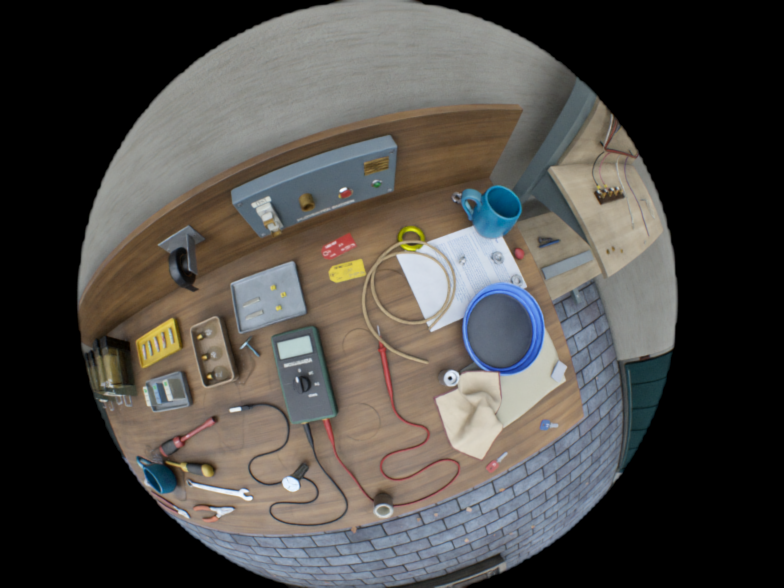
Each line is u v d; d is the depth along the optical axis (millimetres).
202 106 291
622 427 1186
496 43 300
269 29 193
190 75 199
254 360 541
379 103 453
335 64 330
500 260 576
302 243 594
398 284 574
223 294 571
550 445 1212
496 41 292
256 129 407
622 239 498
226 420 511
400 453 501
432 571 1013
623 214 516
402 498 477
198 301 567
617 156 514
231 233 490
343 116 461
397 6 199
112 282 387
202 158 403
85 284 408
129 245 343
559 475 1152
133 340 544
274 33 210
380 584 978
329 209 501
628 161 549
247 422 512
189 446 491
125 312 522
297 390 472
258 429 509
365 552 1079
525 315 555
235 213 441
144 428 490
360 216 607
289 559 1033
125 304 492
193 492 458
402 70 379
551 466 1174
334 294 570
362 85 396
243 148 436
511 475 1180
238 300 564
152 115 219
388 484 486
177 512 412
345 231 599
